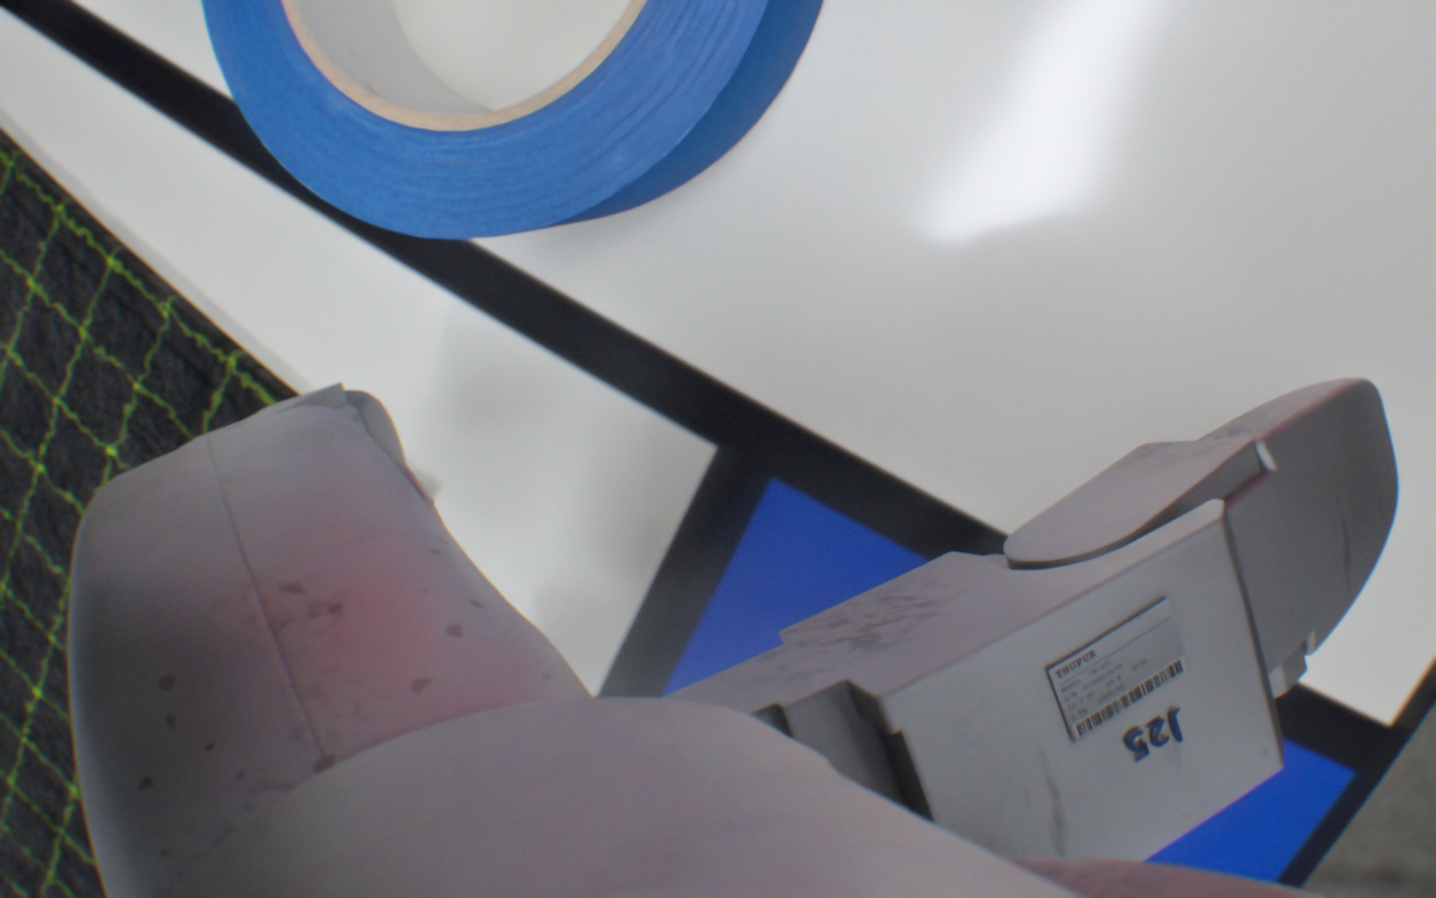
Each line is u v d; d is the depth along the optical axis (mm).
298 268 256
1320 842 231
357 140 211
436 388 253
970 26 227
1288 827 232
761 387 241
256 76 213
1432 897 999
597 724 58
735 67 198
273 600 79
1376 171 217
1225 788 100
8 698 286
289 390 258
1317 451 122
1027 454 233
